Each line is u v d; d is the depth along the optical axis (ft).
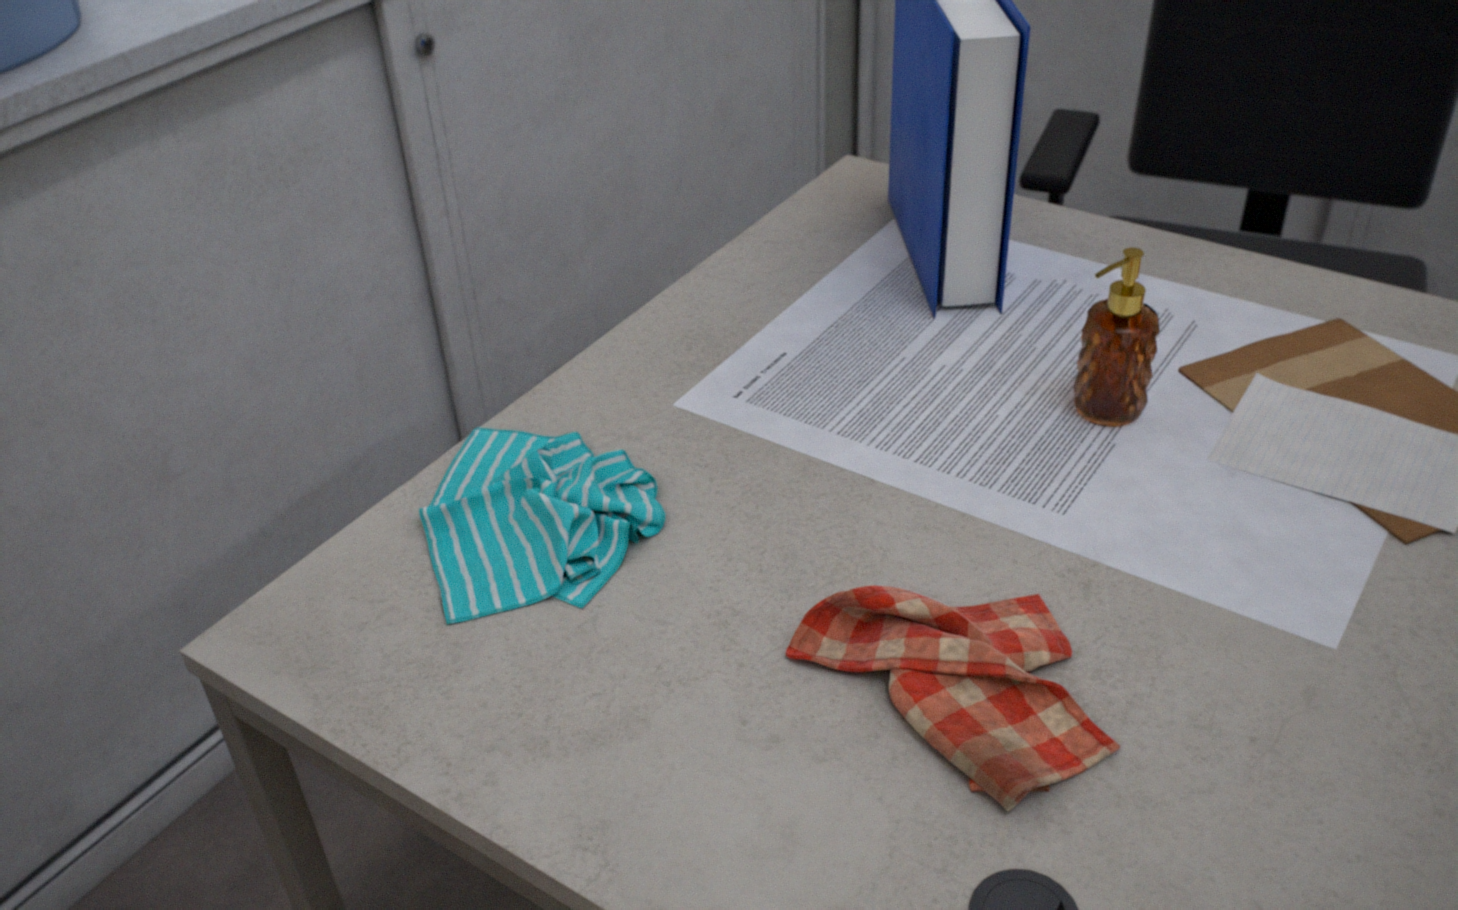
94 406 5.132
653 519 3.869
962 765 3.105
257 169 5.407
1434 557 3.655
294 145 5.521
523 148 6.584
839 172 5.714
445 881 5.731
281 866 4.126
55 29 4.690
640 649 3.510
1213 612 3.526
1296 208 7.883
